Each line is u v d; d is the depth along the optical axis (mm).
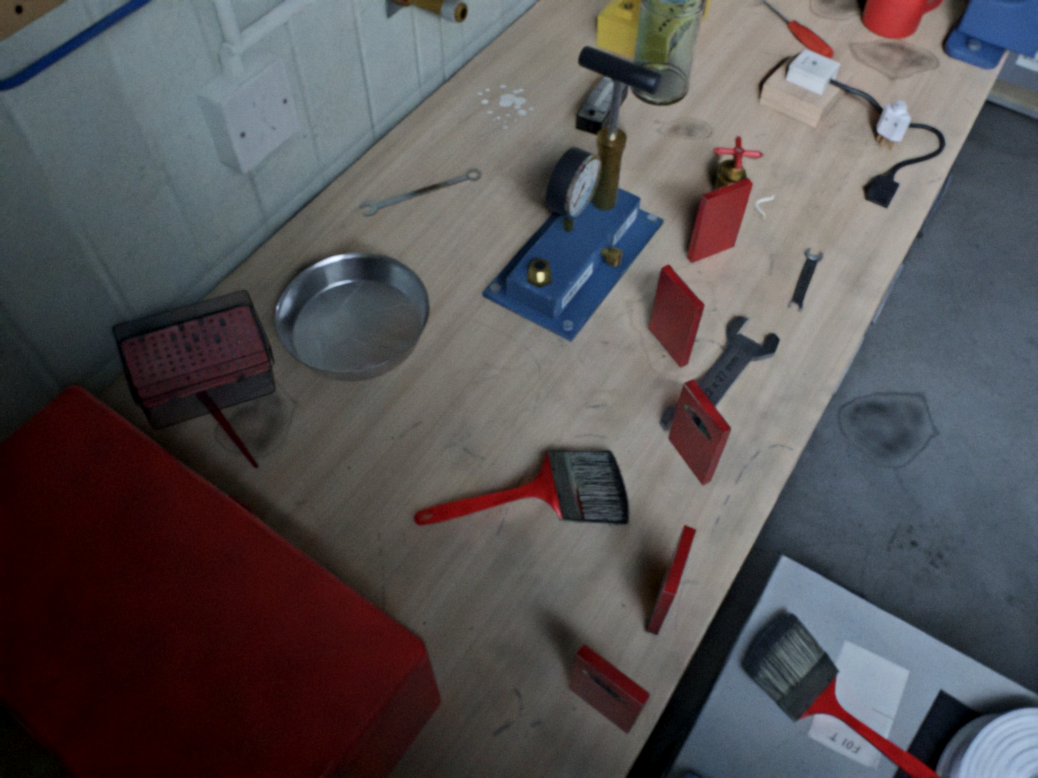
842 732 739
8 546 577
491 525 742
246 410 806
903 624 794
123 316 827
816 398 817
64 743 506
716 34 1149
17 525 586
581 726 648
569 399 815
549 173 991
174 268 856
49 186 688
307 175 970
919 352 1906
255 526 587
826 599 808
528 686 665
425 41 1043
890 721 744
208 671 531
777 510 1686
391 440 789
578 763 633
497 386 823
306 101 910
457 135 1028
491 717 651
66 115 670
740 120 1047
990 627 1552
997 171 2247
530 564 722
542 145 1019
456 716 652
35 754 632
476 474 770
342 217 950
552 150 1014
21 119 638
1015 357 1900
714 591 709
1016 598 1583
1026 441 1776
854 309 879
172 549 577
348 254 863
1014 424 1800
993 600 1581
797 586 815
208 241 881
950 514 1681
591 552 728
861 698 756
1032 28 1076
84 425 632
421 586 710
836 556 1631
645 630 690
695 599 705
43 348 759
